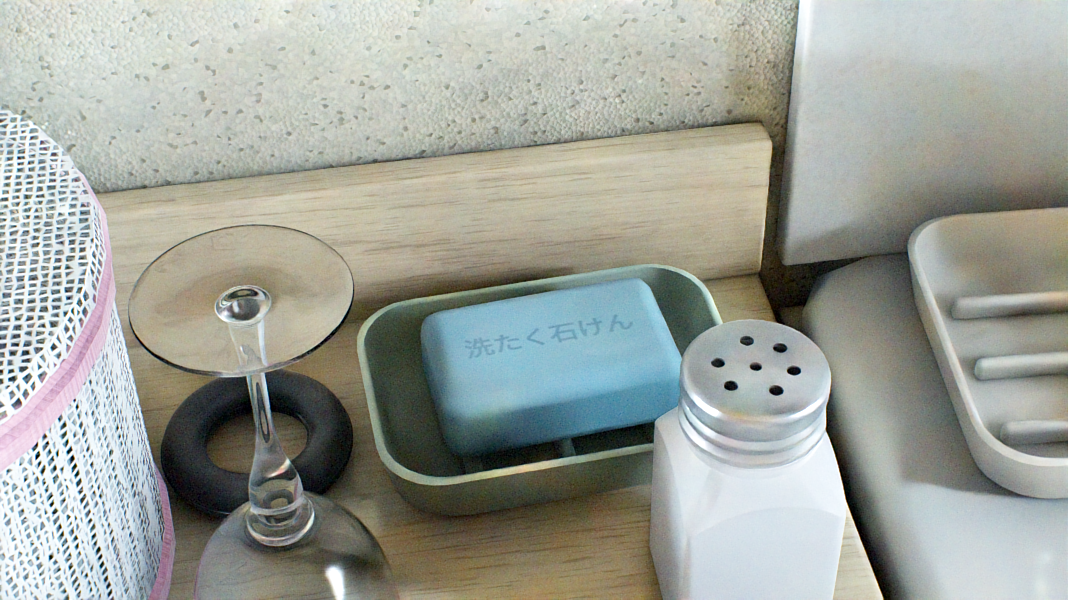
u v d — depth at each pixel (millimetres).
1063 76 593
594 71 579
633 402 547
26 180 468
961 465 561
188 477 545
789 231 622
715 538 470
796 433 454
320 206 579
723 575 481
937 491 553
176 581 532
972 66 584
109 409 469
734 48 582
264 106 568
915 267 594
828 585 491
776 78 593
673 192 598
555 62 574
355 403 587
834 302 620
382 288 607
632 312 559
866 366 595
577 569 532
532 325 555
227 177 585
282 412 578
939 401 583
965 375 585
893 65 579
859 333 608
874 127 595
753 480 463
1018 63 587
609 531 543
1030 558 533
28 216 518
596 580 529
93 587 473
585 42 571
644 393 545
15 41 537
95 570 471
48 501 444
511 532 544
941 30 572
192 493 544
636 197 597
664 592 516
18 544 437
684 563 477
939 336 569
